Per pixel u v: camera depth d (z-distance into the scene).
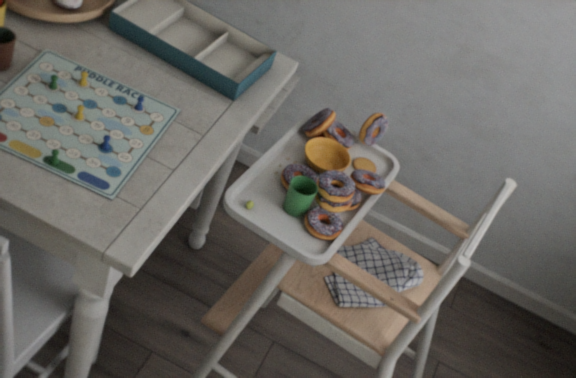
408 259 2.230
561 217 2.856
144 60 2.223
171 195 1.919
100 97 2.071
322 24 2.782
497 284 3.094
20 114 1.955
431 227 3.078
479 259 3.079
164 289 2.711
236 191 2.001
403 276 2.147
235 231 2.968
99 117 2.022
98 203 1.842
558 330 3.080
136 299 2.654
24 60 2.091
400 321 2.104
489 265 3.078
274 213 1.994
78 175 1.876
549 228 2.898
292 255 1.923
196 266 2.812
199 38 2.349
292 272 2.115
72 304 2.021
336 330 2.063
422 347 2.468
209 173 2.003
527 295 3.073
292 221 1.992
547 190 2.818
